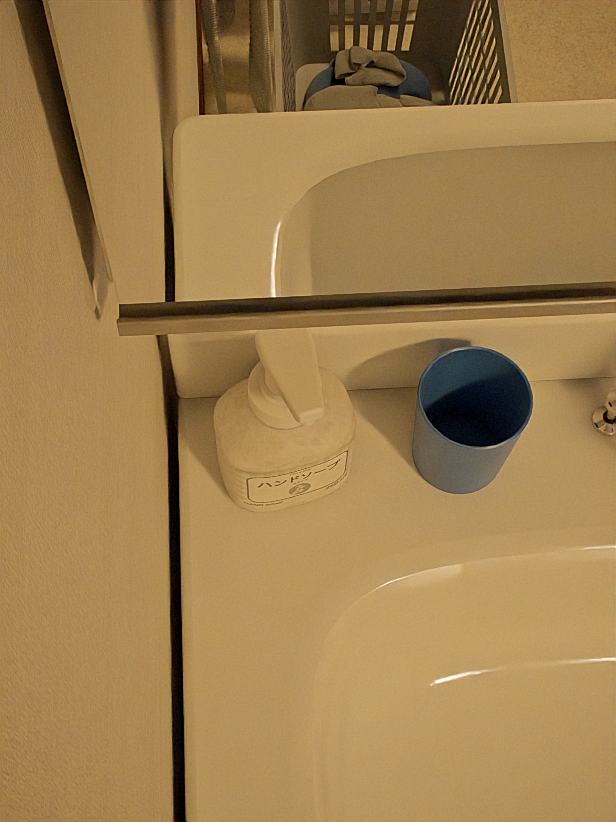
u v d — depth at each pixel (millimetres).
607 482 788
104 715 426
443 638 858
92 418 433
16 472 289
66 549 359
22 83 325
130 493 552
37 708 301
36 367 324
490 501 780
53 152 373
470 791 845
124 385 550
